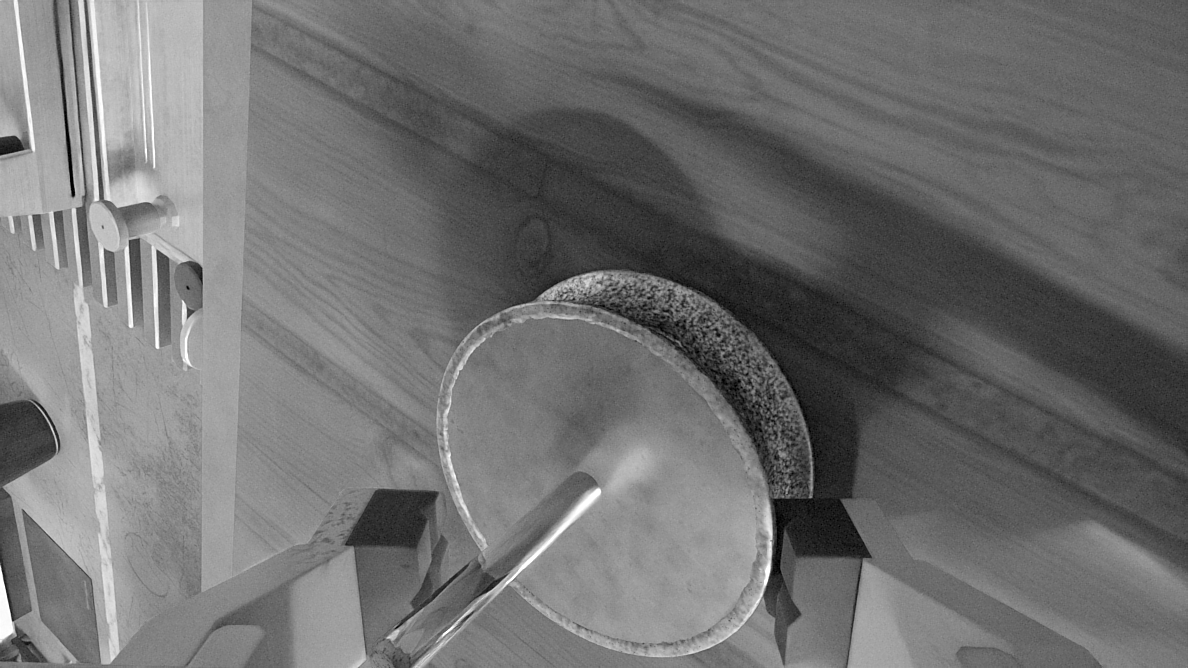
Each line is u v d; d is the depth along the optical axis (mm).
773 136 106
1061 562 104
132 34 331
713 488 108
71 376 2495
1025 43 87
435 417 165
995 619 83
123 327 2182
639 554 120
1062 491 101
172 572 2589
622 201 122
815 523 103
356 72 144
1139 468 95
